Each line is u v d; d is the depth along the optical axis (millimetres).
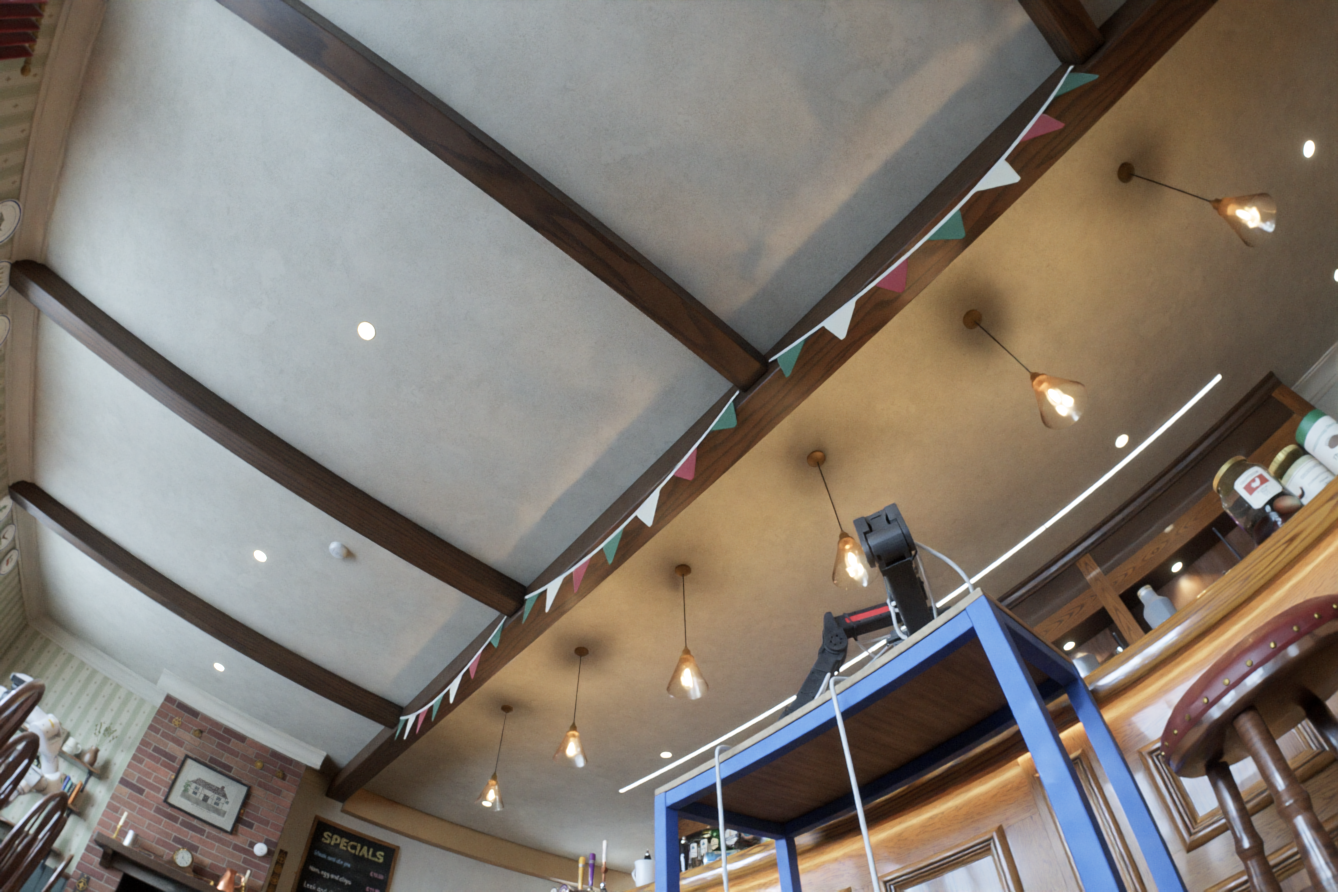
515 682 3689
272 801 3872
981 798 1088
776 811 1186
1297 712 507
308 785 4554
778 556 3079
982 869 991
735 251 2189
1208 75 1703
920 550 3103
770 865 1295
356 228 2064
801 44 1770
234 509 2835
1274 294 2243
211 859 3196
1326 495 732
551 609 2993
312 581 3149
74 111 1617
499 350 2386
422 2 1632
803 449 2703
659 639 3441
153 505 2816
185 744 3638
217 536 2950
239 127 1791
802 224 2133
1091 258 2188
